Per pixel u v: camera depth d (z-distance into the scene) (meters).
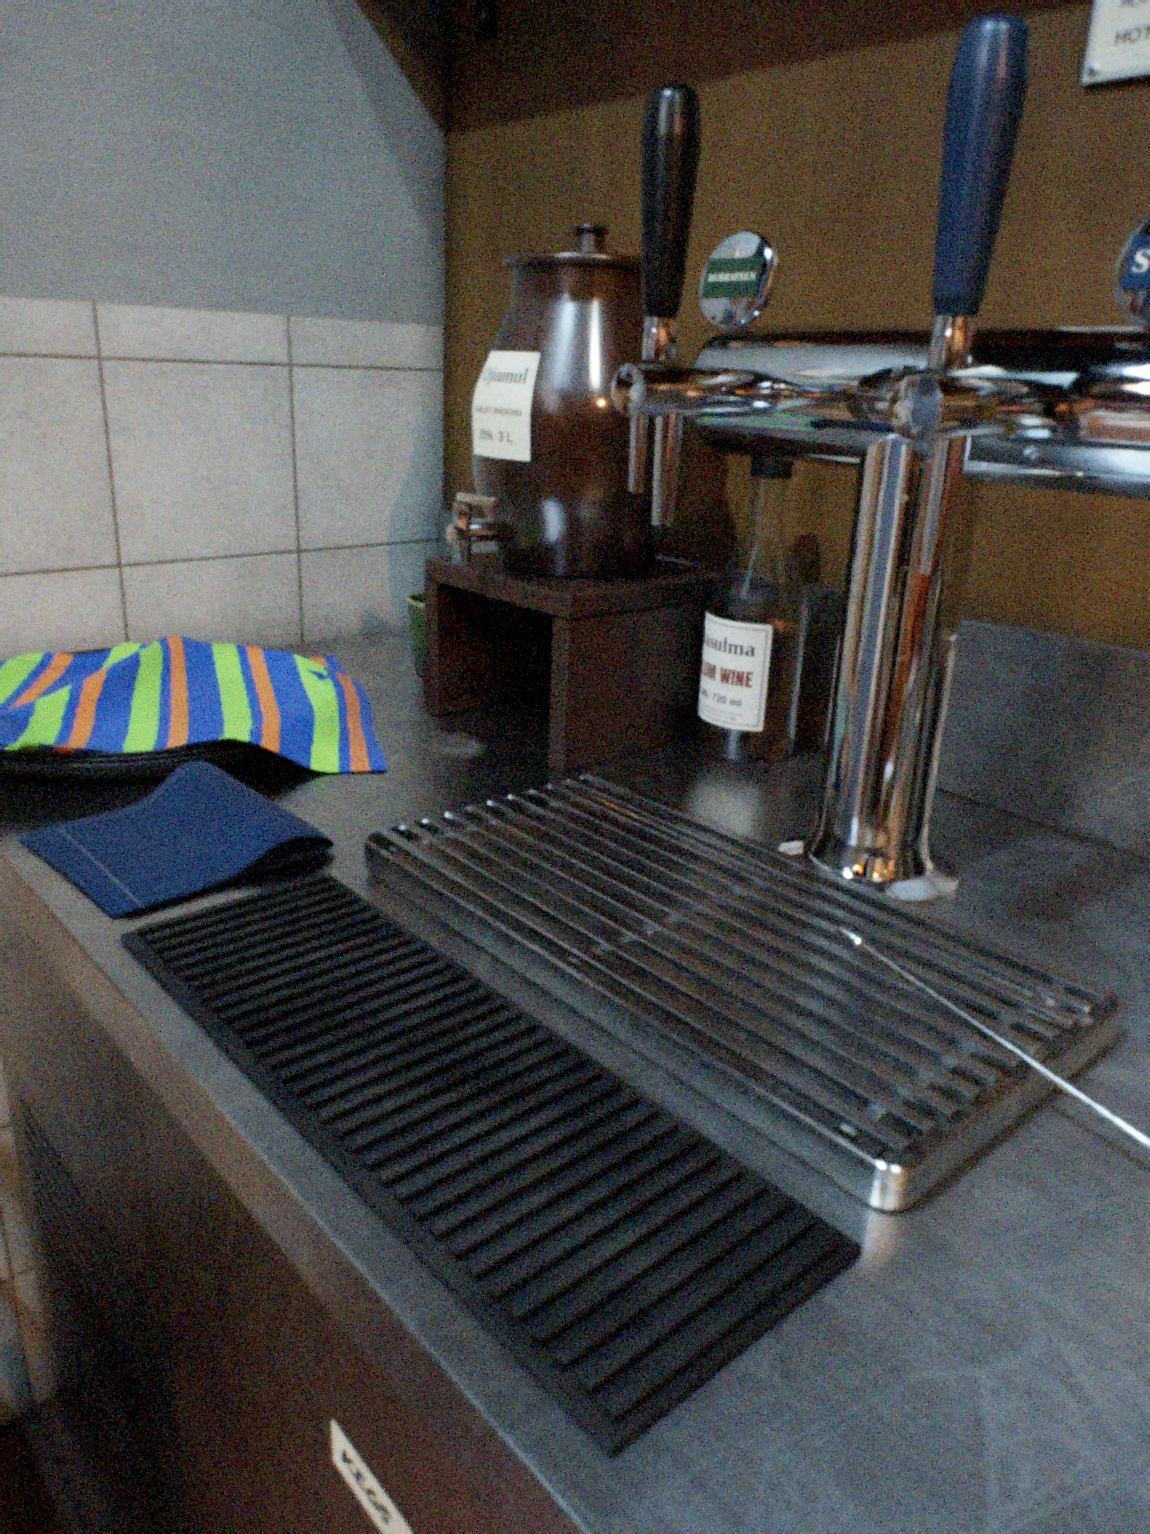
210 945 0.596
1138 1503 0.325
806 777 0.903
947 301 0.469
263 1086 0.488
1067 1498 0.325
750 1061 0.481
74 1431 1.257
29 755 0.809
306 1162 0.448
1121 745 0.771
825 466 0.936
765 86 0.910
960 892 0.710
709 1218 0.416
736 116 0.936
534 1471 0.327
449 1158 0.448
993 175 0.448
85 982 0.607
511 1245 0.400
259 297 1.142
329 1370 0.550
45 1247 1.172
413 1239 0.406
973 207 0.452
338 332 1.210
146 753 0.817
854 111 0.855
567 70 1.072
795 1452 0.336
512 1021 0.541
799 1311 0.387
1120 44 0.702
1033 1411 0.353
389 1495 0.521
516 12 1.109
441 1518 0.481
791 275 0.925
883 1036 0.544
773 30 0.894
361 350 1.234
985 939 0.592
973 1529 0.316
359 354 1.233
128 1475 1.074
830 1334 0.378
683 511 1.067
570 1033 0.542
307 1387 0.579
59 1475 1.247
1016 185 0.773
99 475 1.086
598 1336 0.364
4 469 1.029
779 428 0.677
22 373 1.017
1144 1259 0.416
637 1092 0.494
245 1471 0.695
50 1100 1.016
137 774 0.829
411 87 1.189
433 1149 0.447
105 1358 1.048
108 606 1.126
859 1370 0.365
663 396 0.602
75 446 1.064
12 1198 1.233
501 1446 0.338
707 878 0.658
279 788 0.834
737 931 0.598
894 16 0.816
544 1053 0.512
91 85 0.991
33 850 0.713
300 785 0.841
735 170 0.948
